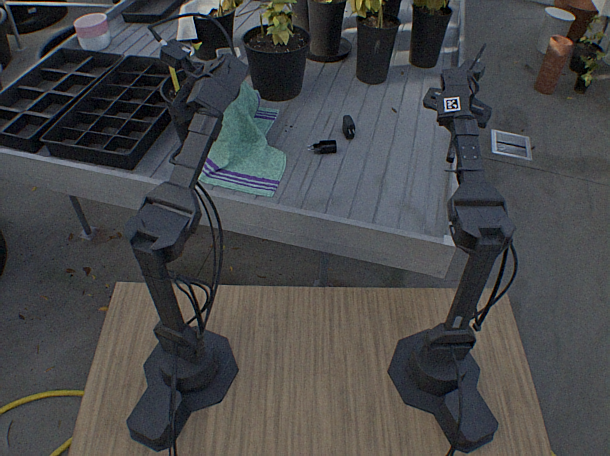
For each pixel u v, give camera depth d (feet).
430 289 3.984
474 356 3.551
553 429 5.197
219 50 5.591
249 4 7.270
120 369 3.377
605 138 9.426
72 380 5.446
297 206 4.132
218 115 2.589
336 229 3.886
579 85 10.556
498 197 2.644
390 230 3.770
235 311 3.776
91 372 3.343
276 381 3.377
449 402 3.112
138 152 4.410
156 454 2.965
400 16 7.124
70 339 5.835
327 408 3.248
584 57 10.189
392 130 4.962
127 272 6.626
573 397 5.476
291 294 3.909
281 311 3.792
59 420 5.078
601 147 9.183
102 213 7.412
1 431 4.907
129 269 6.665
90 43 5.961
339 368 3.464
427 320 3.771
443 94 2.889
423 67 5.936
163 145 4.675
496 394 3.333
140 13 6.586
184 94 2.825
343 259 6.930
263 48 4.945
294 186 4.307
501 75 11.021
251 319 3.731
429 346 3.078
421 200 4.236
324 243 4.050
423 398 3.282
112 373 3.350
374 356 3.540
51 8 12.259
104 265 6.694
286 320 3.736
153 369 3.363
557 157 8.848
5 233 7.040
